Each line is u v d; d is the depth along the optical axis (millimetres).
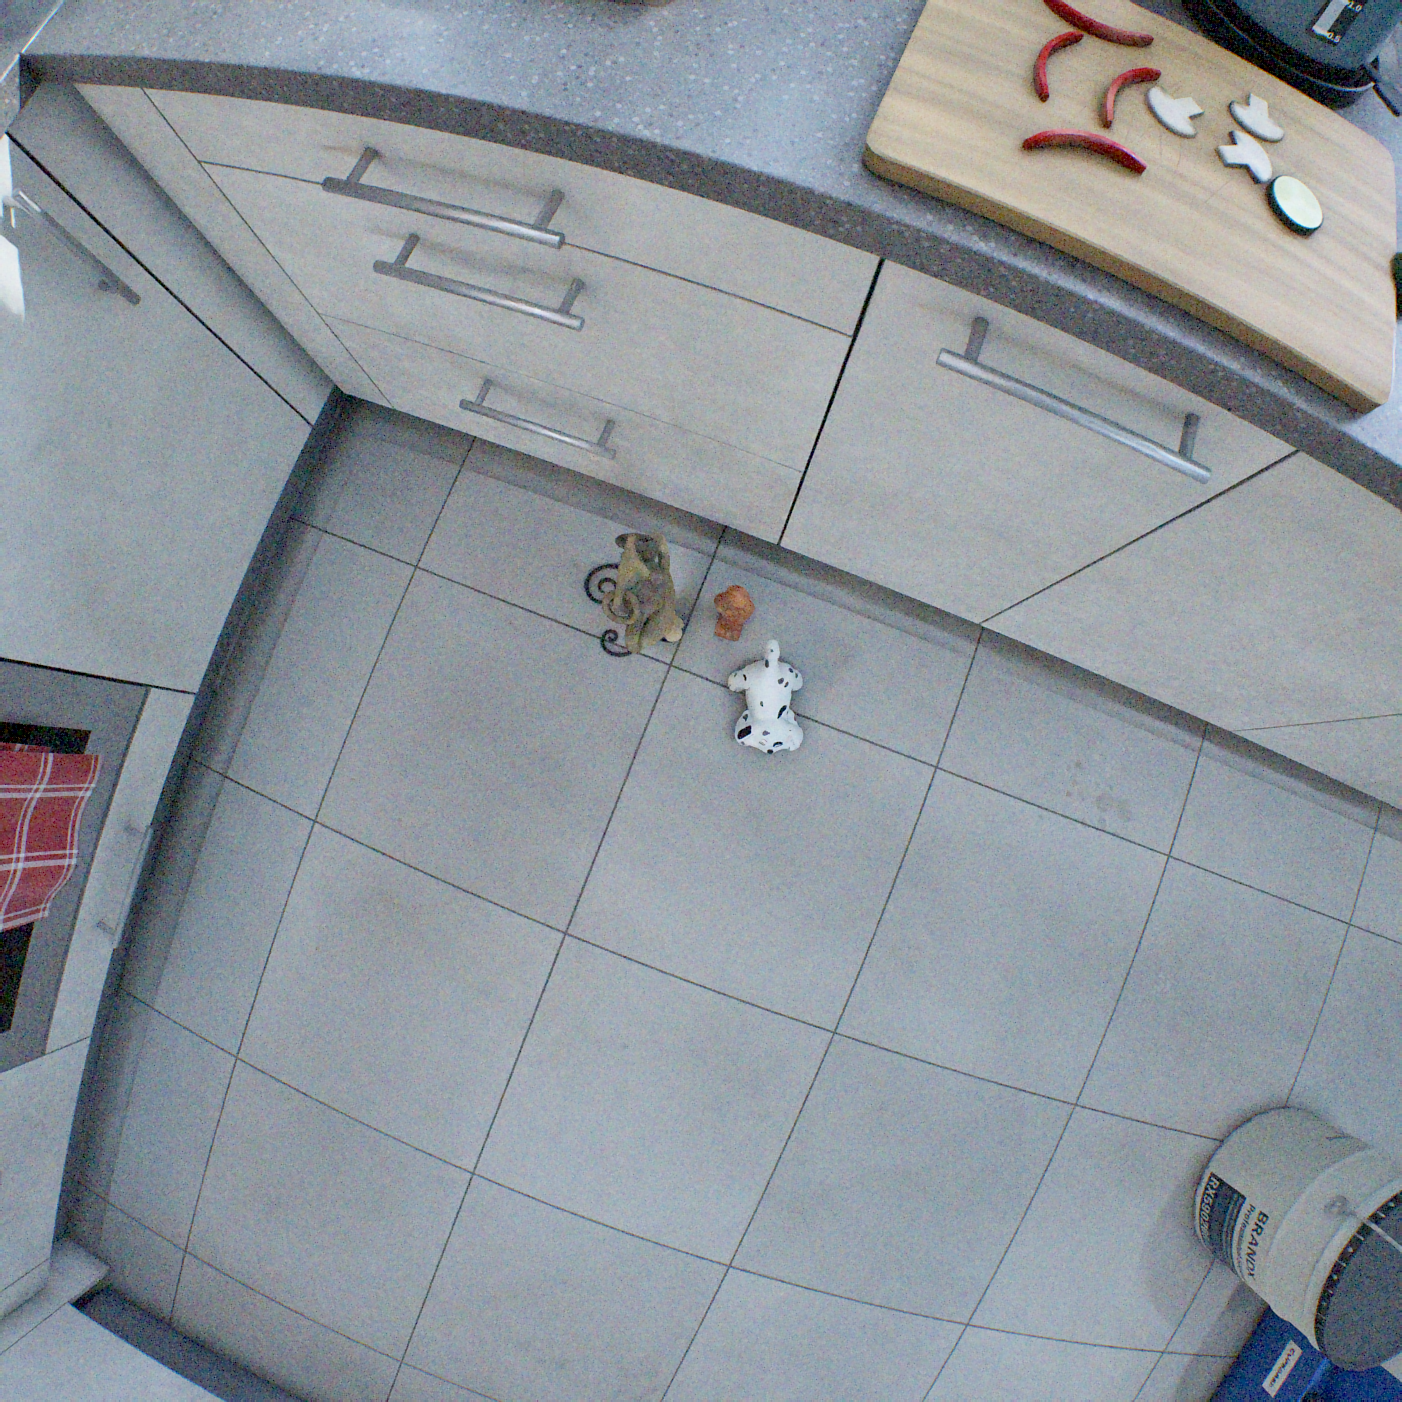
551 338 773
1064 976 1236
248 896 1246
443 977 1233
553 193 526
